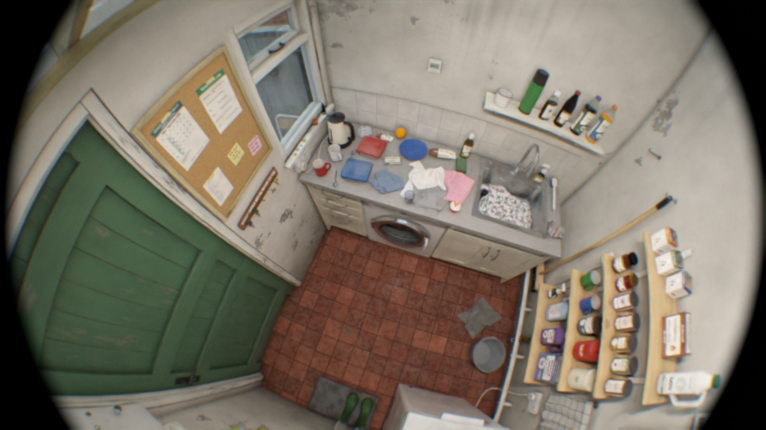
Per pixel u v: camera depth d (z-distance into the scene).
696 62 0.397
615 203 1.070
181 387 0.835
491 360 1.741
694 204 0.501
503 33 0.890
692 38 0.349
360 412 1.585
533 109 1.161
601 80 0.835
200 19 0.502
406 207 1.439
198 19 0.495
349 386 1.709
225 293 1.185
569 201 1.618
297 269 1.939
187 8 0.436
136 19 0.306
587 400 0.762
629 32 0.561
